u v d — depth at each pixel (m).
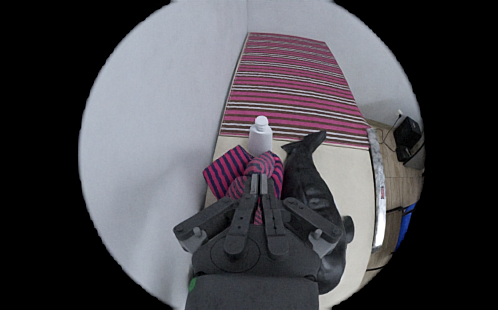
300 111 0.479
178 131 0.242
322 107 0.488
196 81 0.278
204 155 0.380
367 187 0.372
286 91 0.517
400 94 0.860
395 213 0.954
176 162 0.244
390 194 1.044
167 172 0.217
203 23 0.232
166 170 0.214
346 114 0.478
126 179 0.128
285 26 0.713
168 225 0.215
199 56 0.264
